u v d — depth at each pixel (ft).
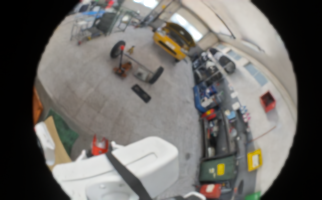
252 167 2.966
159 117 6.026
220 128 8.390
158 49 11.905
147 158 0.308
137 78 6.371
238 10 2.373
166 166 0.240
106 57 5.181
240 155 4.925
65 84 2.498
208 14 8.754
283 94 2.539
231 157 4.460
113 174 0.205
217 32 12.580
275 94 3.620
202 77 12.747
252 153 3.696
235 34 7.396
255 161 3.051
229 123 7.266
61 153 0.485
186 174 4.948
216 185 3.760
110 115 3.941
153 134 5.094
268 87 4.612
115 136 3.642
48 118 0.470
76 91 2.979
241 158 4.669
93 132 2.986
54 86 1.851
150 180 0.198
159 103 6.660
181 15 14.712
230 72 9.976
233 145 5.767
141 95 5.767
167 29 9.543
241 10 2.022
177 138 6.147
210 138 7.878
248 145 4.771
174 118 6.951
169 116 6.696
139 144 0.396
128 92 5.308
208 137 7.471
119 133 3.848
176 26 7.965
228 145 5.180
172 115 6.964
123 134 3.960
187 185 4.441
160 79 8.242
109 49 5.682
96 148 0.325
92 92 3.677
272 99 3.557
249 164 3.366
